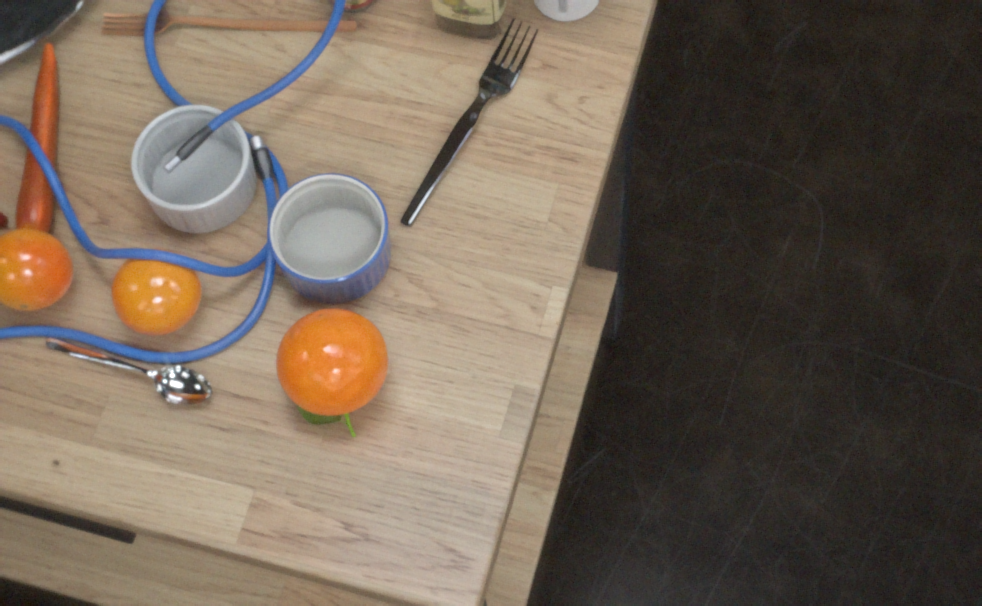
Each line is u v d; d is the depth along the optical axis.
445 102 1.254
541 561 1.918
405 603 1.108
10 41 1.297
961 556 1.893
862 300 2.031
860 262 2.052
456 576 1.103
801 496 1.933
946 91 2.145
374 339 1.107
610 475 1.956
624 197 1.668
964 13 2.192
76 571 1.717
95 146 1.255
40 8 1.308
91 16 1.305
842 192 2.093
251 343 1.181
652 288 2.053
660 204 2.101
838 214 2.081
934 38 2.179
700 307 2.039
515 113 1.247
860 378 1.989
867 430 1.962
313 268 1.194
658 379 2.003
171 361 1.172
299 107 1.260
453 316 1.181
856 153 2.115
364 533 1.118
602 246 1.772
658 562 1.910
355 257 1.196
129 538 1.263
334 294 1.169
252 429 1.154
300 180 1.181
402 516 1.122
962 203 2.077
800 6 2.211
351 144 1.244
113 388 1.172
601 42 1.268
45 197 1.213
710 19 2.210
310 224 1.209
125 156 1.250
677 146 2.134
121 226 1.226
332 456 1.142
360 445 1.144
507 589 1.684
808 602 1.881
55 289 1.164
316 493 1.132
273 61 1.278
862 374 1.991
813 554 1.904
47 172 1.215
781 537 1.914
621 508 1.939
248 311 1.191
